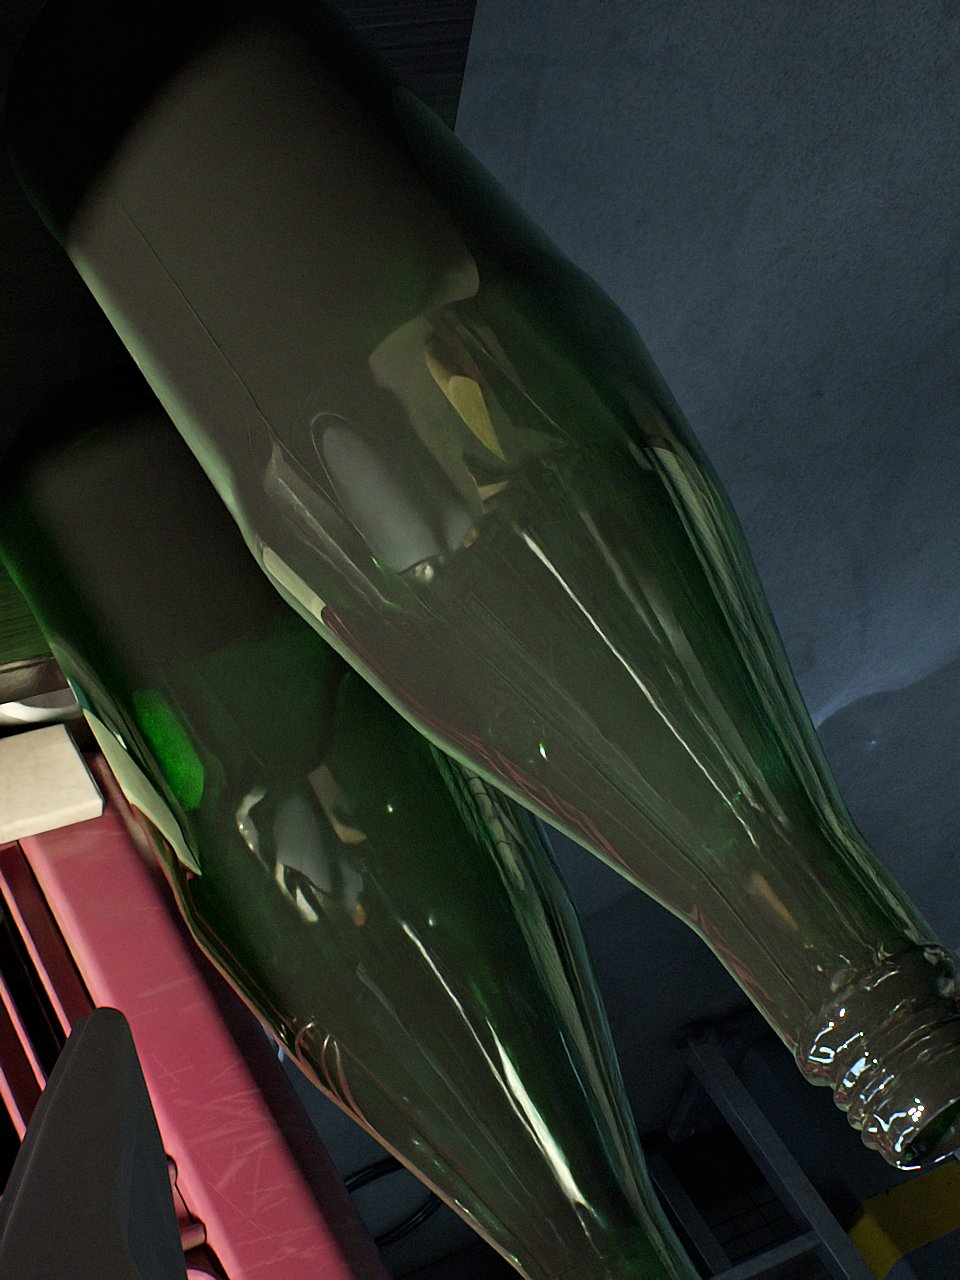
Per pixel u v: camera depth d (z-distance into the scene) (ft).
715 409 5.664
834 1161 8.805
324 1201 1.644
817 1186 8.957
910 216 5.473
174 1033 1.733
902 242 5.539
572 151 4.660
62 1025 1.754
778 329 5.542
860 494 6.378
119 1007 1.743
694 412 5.625
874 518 6.527
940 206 5.507
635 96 4.634
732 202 5.067
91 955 1.778
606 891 7.506
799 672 7.026
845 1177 8.754
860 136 5.130
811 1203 8.277
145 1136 0.399
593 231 4.890
